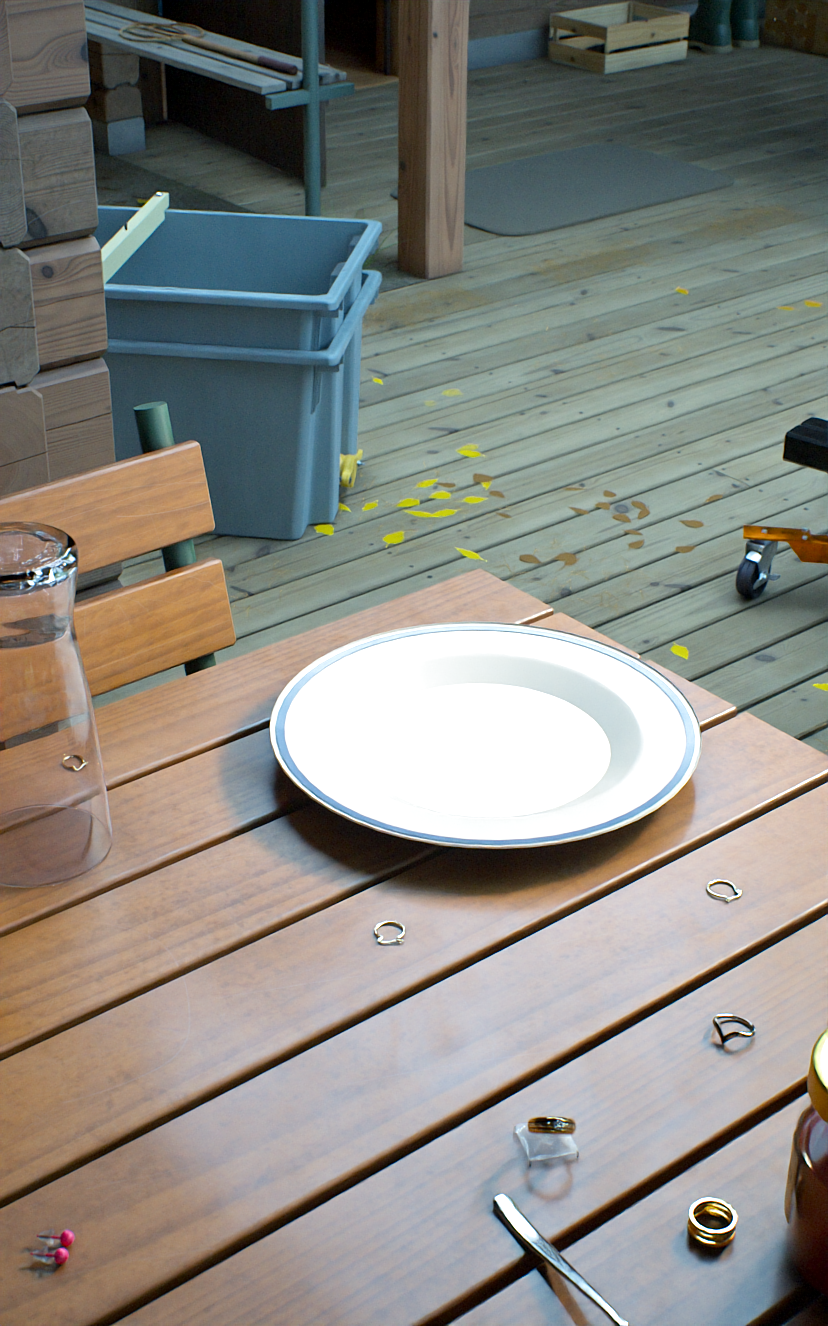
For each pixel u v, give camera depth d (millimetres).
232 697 1178
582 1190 818
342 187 4809
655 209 4657
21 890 1003
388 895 1001
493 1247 790
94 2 4779
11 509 1144
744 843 1045
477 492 3202
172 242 3214
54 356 2509
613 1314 742
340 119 5421
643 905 995
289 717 1121
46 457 2300
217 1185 820
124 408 2958
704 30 6204
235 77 4066
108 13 4679
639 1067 886
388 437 3404
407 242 4187
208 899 997
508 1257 785
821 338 3866
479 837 1015
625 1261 784
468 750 1117
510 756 1111
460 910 990
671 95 5695
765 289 4146
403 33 3987
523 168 4940
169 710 1164
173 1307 762
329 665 1174
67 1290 769
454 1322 756
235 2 4880
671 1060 891
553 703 1164
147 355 2906
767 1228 800
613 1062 889
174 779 1097
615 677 1166
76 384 2547
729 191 4799
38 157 2383
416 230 4150
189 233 3202
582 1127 852
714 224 4548
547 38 6164
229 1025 911
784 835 1052
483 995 931
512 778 1091
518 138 5246
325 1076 880
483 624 1220
